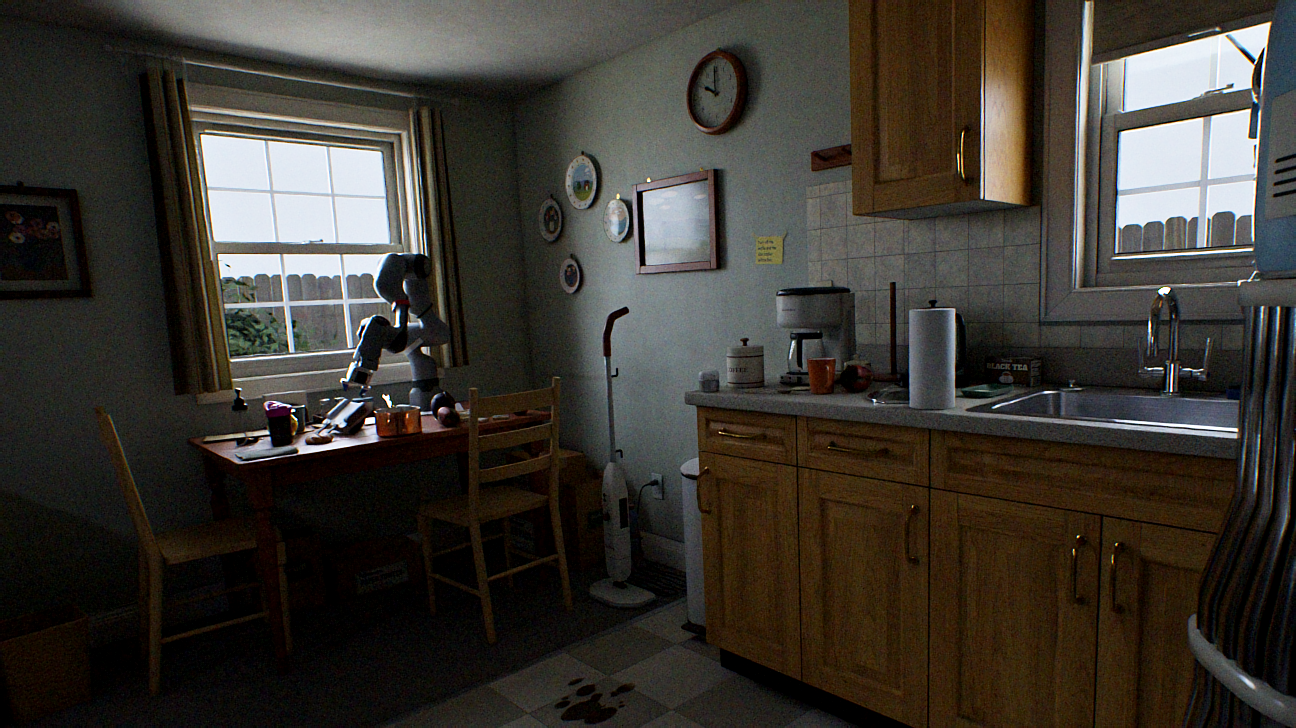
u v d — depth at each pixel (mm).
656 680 2413
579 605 3045
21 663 2294
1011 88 1957
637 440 3515
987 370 2153
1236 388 1680
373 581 3253
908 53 1970
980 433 1635
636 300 3392
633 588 3090
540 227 3833
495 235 3893
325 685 2470
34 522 2705
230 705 2367
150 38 2808
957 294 2286
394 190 3620
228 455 2527
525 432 2784
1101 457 1490
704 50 2906
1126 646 1501
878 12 2021
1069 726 1605
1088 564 1534
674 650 2615
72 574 2790
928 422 1721
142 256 2866
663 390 3337
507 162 3909
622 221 3374
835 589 2021
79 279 2736
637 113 3228
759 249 2835
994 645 1708
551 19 2815
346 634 2860
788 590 2143
